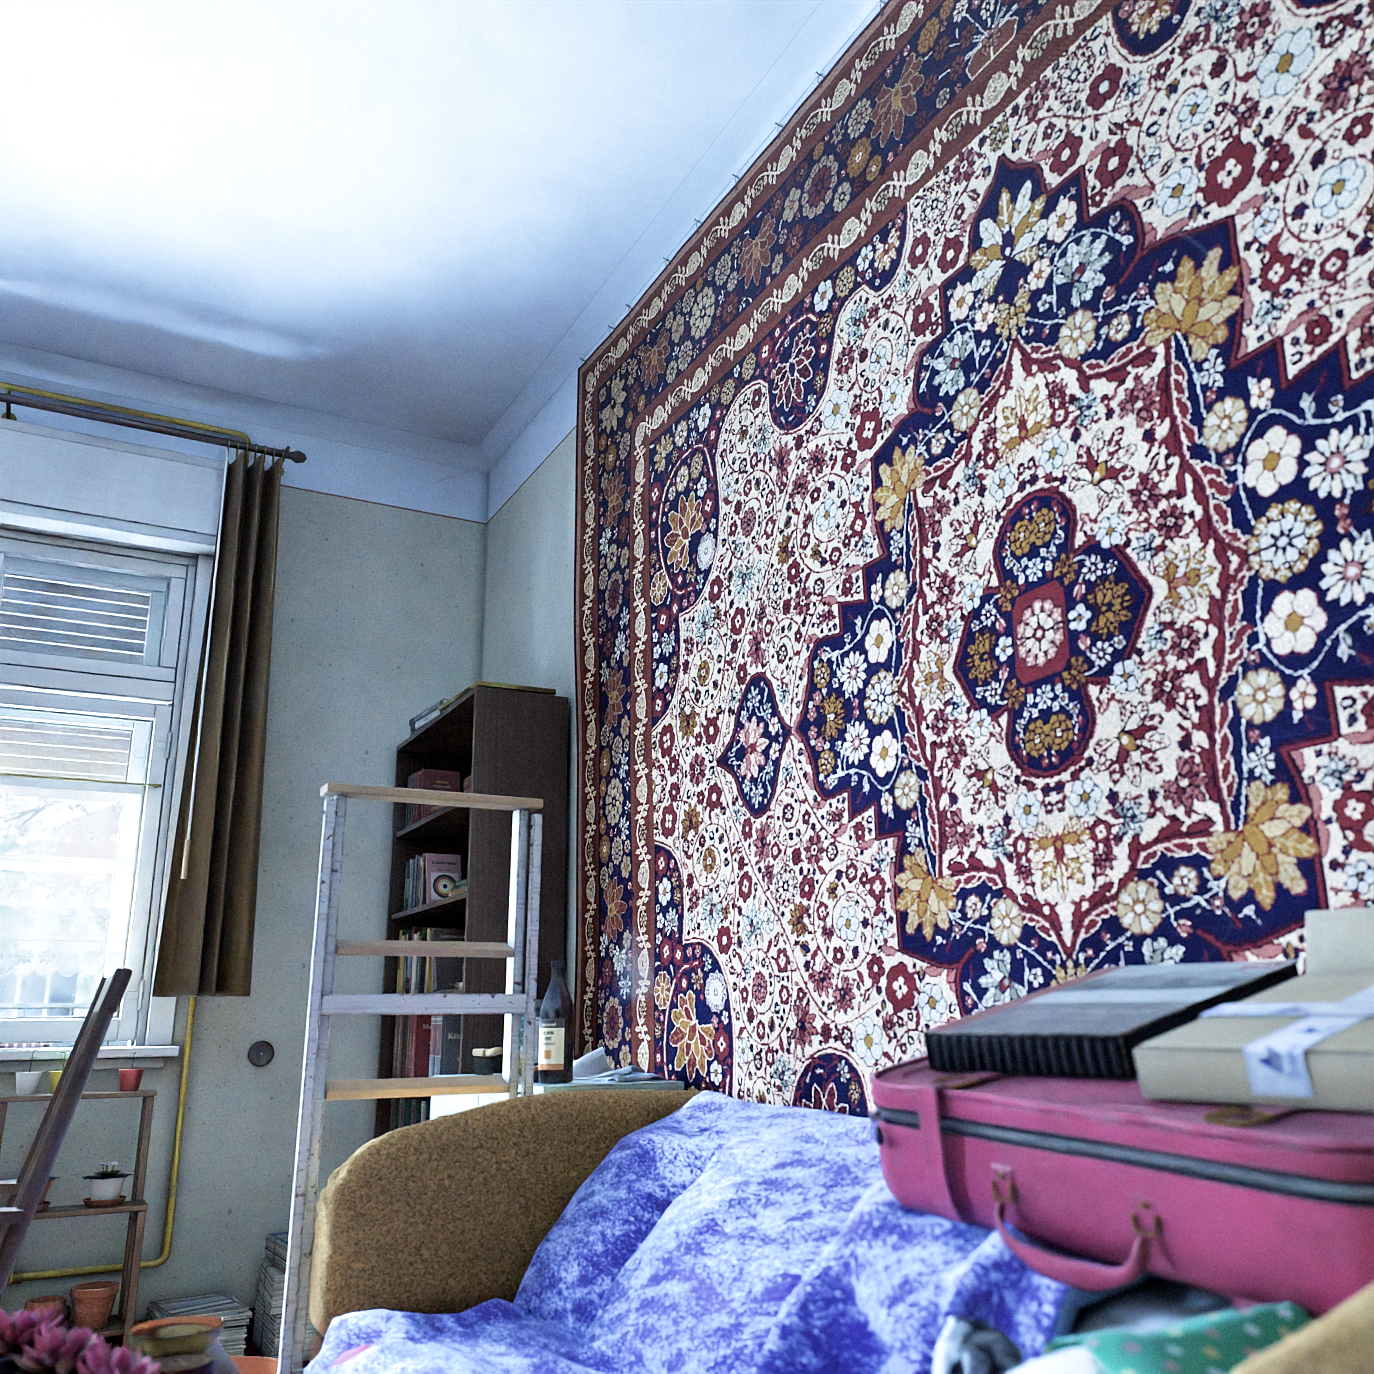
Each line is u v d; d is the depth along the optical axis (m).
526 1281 2.118
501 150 3.230
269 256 3.664
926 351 2.352
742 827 2.770
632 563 3.476
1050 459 2.004
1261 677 1.612
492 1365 1.743
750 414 2.967
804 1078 2.421
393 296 3.866
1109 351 1.920
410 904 4.222
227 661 3.991
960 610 2.173
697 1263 1.707
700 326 3.287
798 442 2.733
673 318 3.445
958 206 2.322
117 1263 3.693
